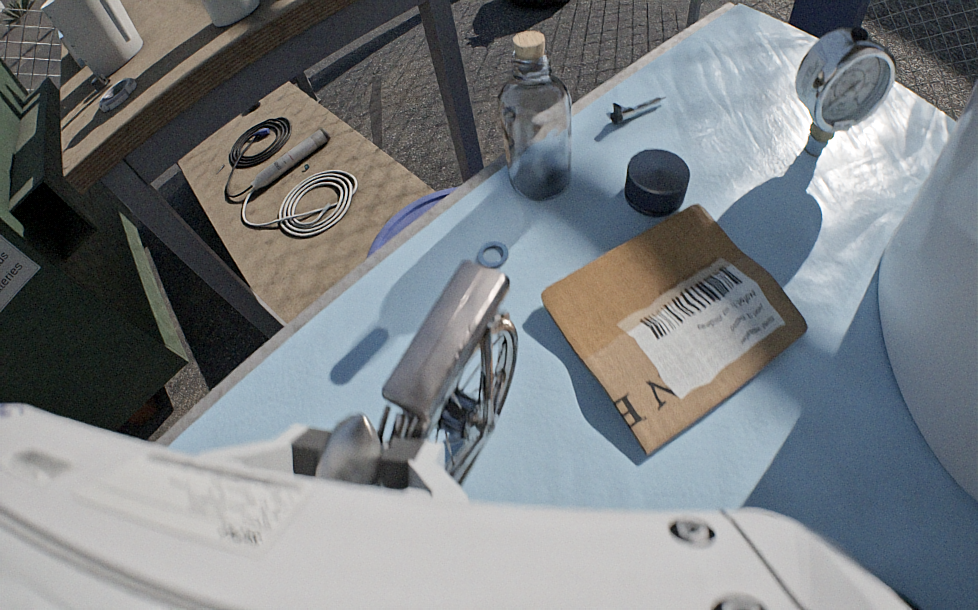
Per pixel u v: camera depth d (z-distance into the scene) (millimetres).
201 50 507
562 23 1744
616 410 217
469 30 1804
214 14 512
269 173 1205
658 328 226
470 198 296
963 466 154
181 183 1604
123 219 1303
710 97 317
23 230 633
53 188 658
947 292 151
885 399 194
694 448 202
